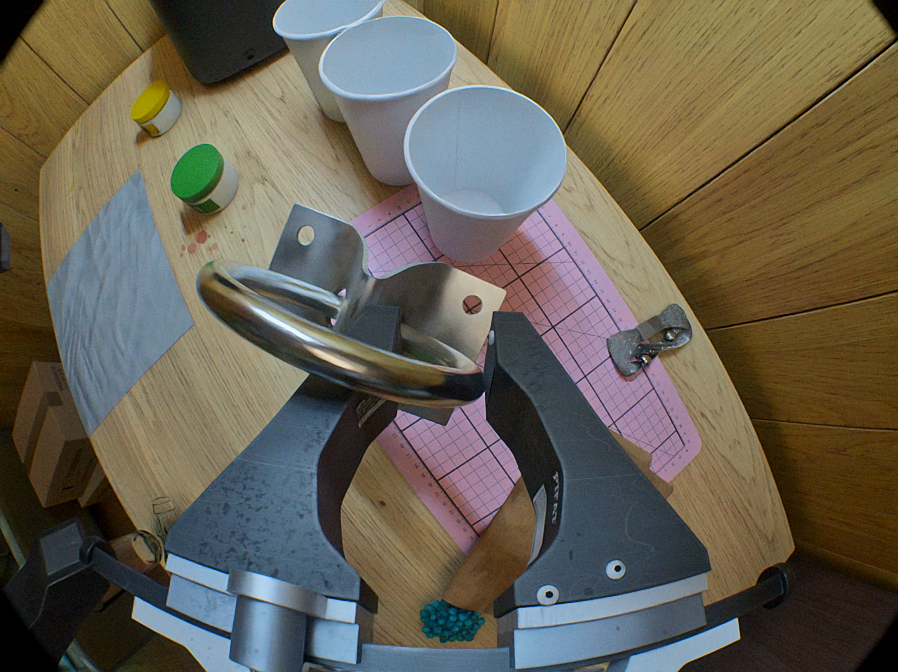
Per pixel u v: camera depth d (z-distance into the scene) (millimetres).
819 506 277
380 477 298
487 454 302
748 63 145
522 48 323
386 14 351
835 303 185
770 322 269
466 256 293
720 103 190
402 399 85
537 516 87
